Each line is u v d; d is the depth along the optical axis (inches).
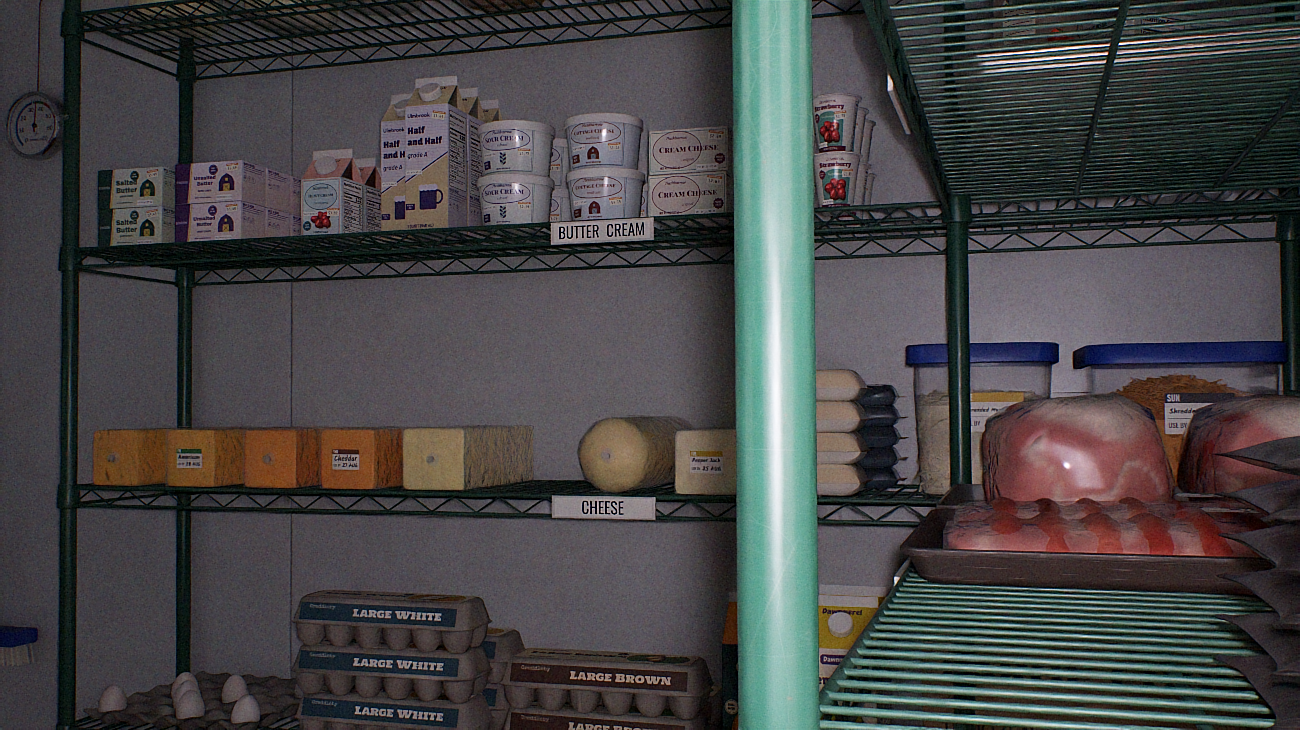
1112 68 38.11
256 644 87.52
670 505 78.73
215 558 88.74
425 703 70.98
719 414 77.94
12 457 94.40
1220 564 29.94
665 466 70.77
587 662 68.12
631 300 79.90
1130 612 28.64
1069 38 40.31
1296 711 17.08
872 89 75.65
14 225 94.97
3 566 94.36
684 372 78.71
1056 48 38.29
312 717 72.81
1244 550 31.35
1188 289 70.01
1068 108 42.83
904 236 74.00
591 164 69.10
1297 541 18.15
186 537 88.01
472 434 71.55
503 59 83.09
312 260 84.59
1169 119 44.47
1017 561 31.54
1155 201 61.96
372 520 85.05
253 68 88.95
